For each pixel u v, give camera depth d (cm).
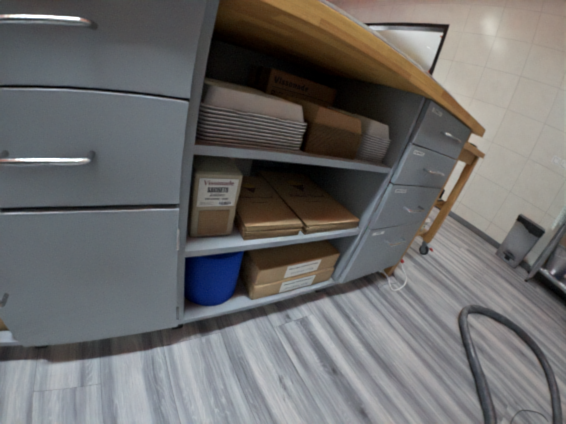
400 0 291.0
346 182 86.0
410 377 71.9
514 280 161.0
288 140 49.2
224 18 40.9
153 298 48.9
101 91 25.9
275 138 47.5
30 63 19.3
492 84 208.5
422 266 143.8
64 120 25.0
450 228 227.4
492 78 207.3
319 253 82.6
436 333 93.6
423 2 261.0
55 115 24.0
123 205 36.8
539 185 177.5
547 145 167.5
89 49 22.4
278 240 62.3
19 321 33.9
